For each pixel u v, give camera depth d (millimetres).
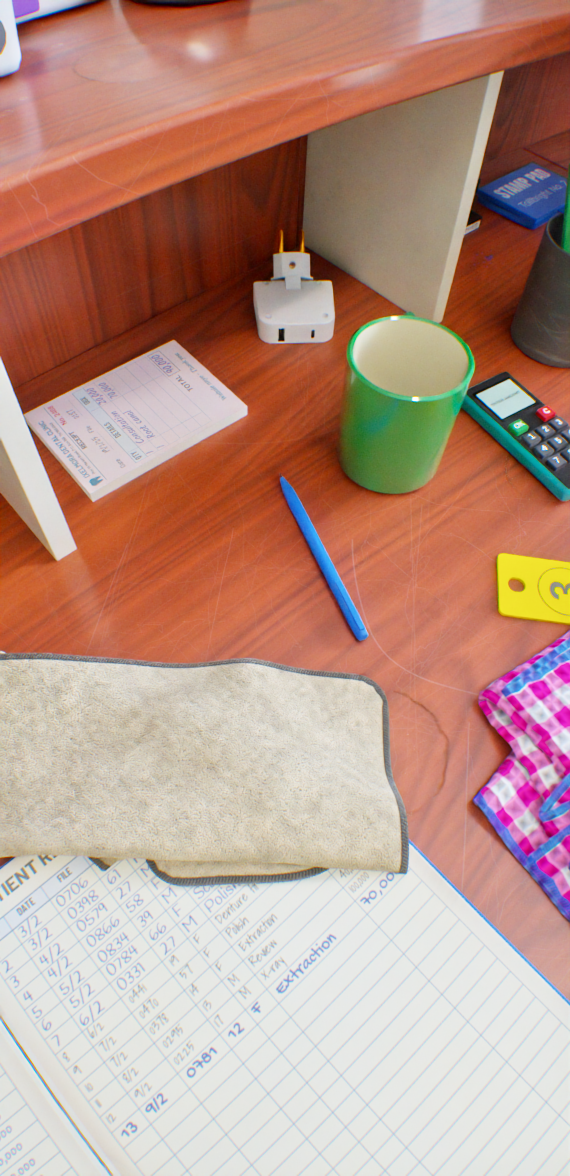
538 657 400
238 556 450
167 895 327
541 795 360
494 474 495
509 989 307
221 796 339
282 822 331
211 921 322
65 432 494
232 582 439
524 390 523
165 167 280
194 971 309
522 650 418
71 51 312
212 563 446
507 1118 277
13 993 300
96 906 323
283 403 529
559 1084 284
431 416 412
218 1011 300
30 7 309
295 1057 291
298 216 622
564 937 330
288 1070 288
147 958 312
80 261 496
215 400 516
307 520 457
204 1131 273
